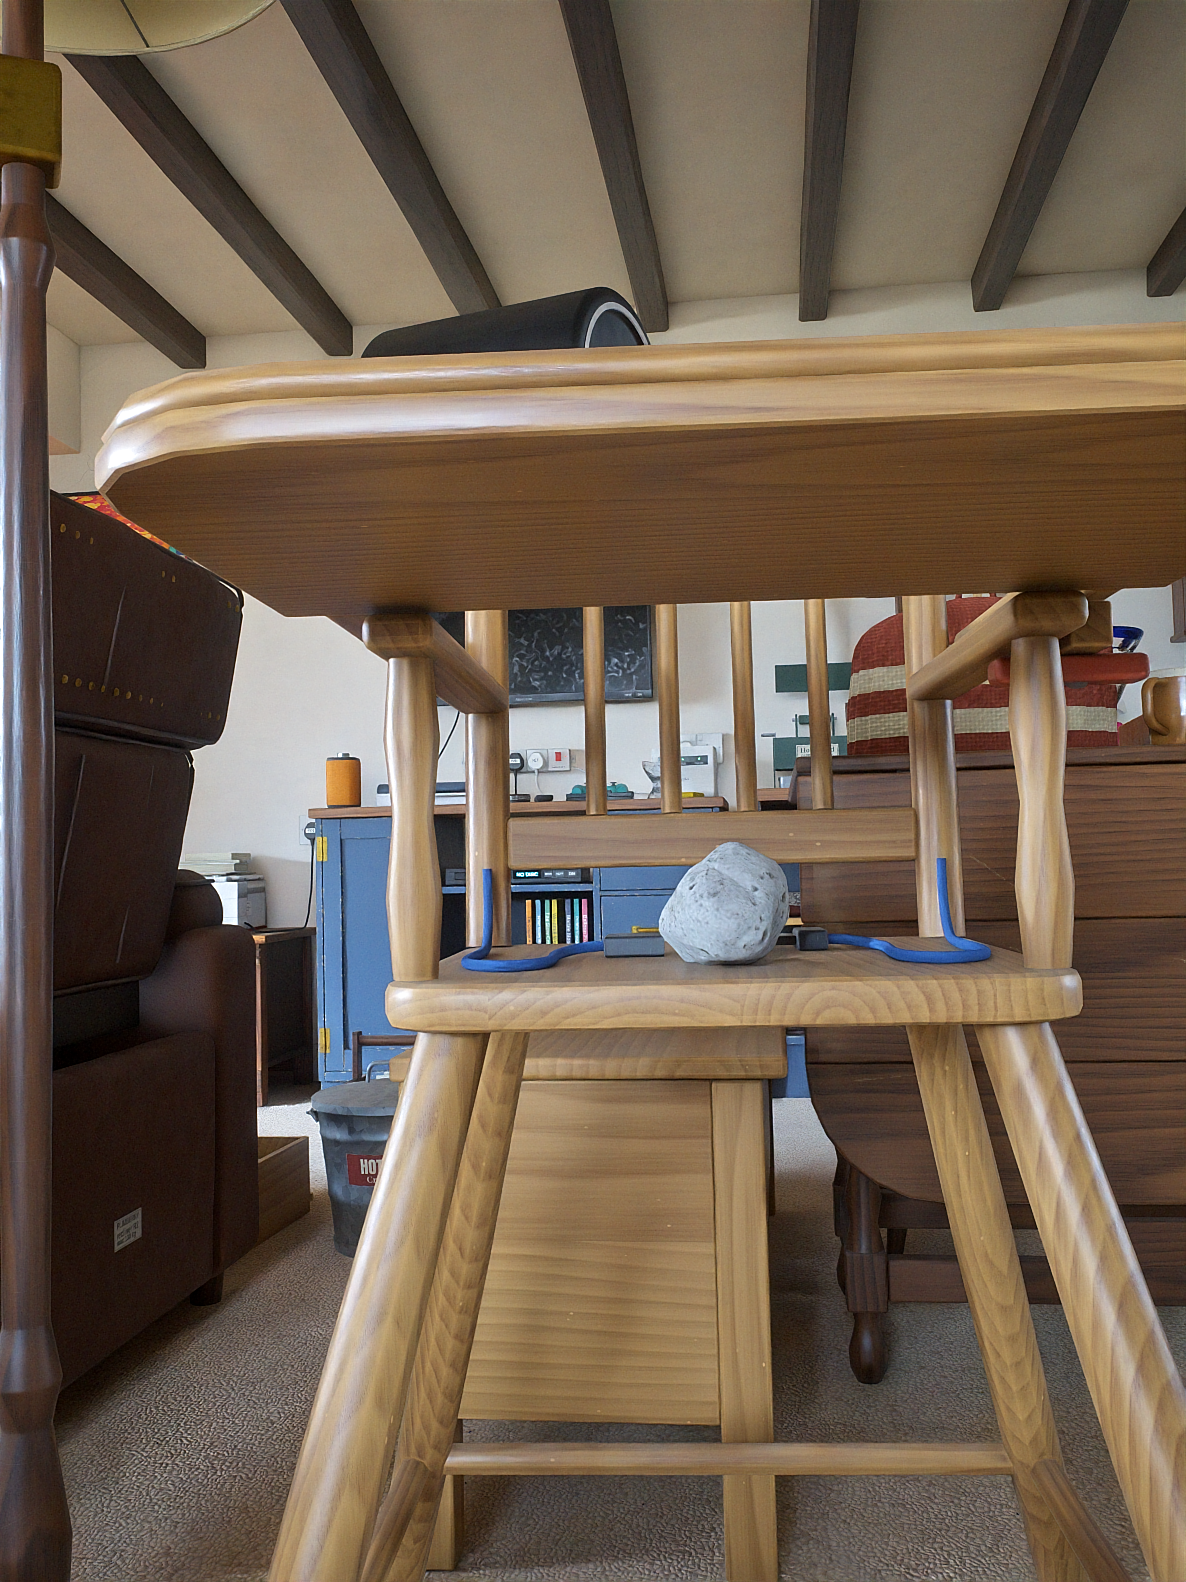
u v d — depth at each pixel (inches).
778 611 156.50
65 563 58.04
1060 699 25.66
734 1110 48.02
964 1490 53.80
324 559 21.55
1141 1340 23.22
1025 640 25.81
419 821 26.30
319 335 157.94
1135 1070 60.44
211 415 15.78
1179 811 60.74
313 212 135.74
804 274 144.79
